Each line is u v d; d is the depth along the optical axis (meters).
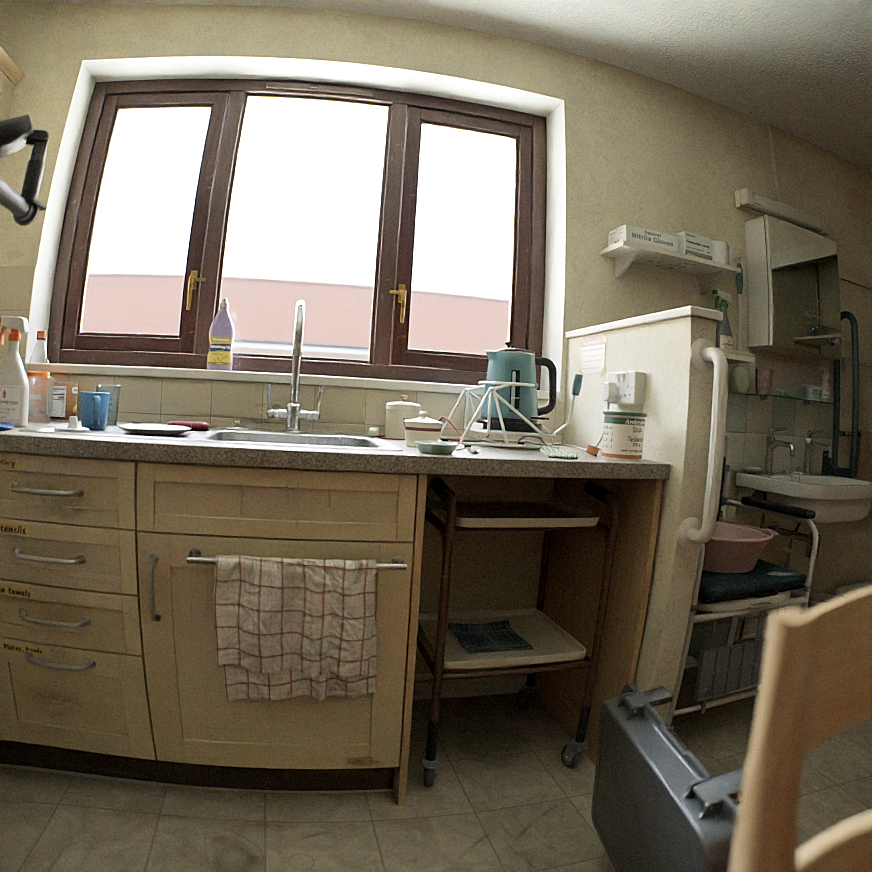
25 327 1.199
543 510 1.588
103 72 1.629
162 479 1.115
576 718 1.583
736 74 1.764
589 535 1.640
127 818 1.037
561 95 1.871
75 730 1.086
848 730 1.434
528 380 1.565
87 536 1.086
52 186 1.556
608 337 1.646
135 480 1.110
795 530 2.117
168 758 1.133
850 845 0.345
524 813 1.221
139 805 1.094
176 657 1.140
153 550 1.116
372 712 1.223
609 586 1.385
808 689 0.306
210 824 1.081
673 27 1.572
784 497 1.811
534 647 1.482
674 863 0.652
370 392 1.780
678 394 1.308
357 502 1.204
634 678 1.371
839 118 1.871
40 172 0.834
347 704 1.219
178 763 1.199
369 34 1.725
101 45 1.538
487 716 1.744
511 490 1.893
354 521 1.204
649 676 1.308
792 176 2.111
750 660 1.475
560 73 1.867
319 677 1.148
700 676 1.425
